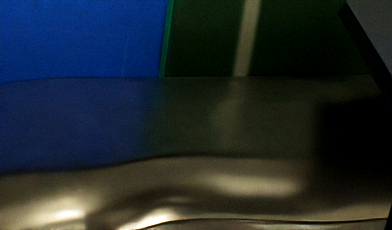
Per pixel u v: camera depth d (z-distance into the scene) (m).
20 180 0.082
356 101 0.102
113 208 0.082
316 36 0.116
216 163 0.088
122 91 0.096
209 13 0.110
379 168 0.092
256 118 0.095
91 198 0.082
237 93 0.099
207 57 0.113
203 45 0.112
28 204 0.080
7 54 0.108
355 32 0.094
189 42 0.111
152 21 0.112
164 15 0.112
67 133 0.088
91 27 0.110
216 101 0.097
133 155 0.086
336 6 0.115
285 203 0.088
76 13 0.108
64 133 0.088
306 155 0.091
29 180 0.082
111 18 0.110
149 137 0.089
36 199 0.081
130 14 0.110
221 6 0.110
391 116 0.100
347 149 0.093
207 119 0.093
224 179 0.087
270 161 0.089
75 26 0.109
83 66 0.112
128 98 0.094
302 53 0.116
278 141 0.092
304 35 0.115
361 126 0.097
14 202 0.080
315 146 0.092
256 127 0.094
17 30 0.107
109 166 0.084
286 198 0.088
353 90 0.104
